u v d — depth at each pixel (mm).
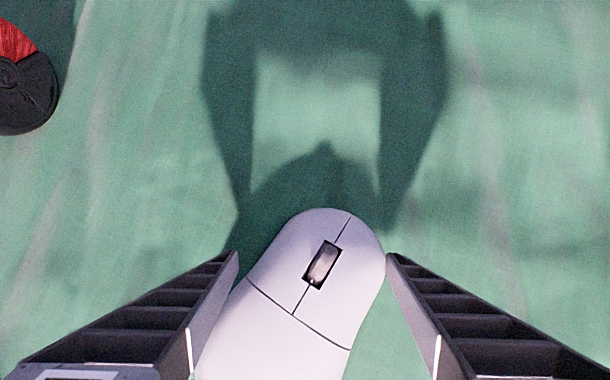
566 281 142
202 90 194
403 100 178
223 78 195
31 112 184
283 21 203
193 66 200
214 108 189
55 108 201
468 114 171
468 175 161
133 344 82
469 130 168
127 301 160
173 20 213
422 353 92
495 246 150
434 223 156
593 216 149
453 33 187
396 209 160
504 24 186
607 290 140
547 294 142
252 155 177
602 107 165
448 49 185
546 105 168
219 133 183
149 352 83
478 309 98
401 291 114
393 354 141
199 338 93
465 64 180
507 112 169
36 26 225
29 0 233
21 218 180
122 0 224
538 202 154
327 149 174
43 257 172
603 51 174
